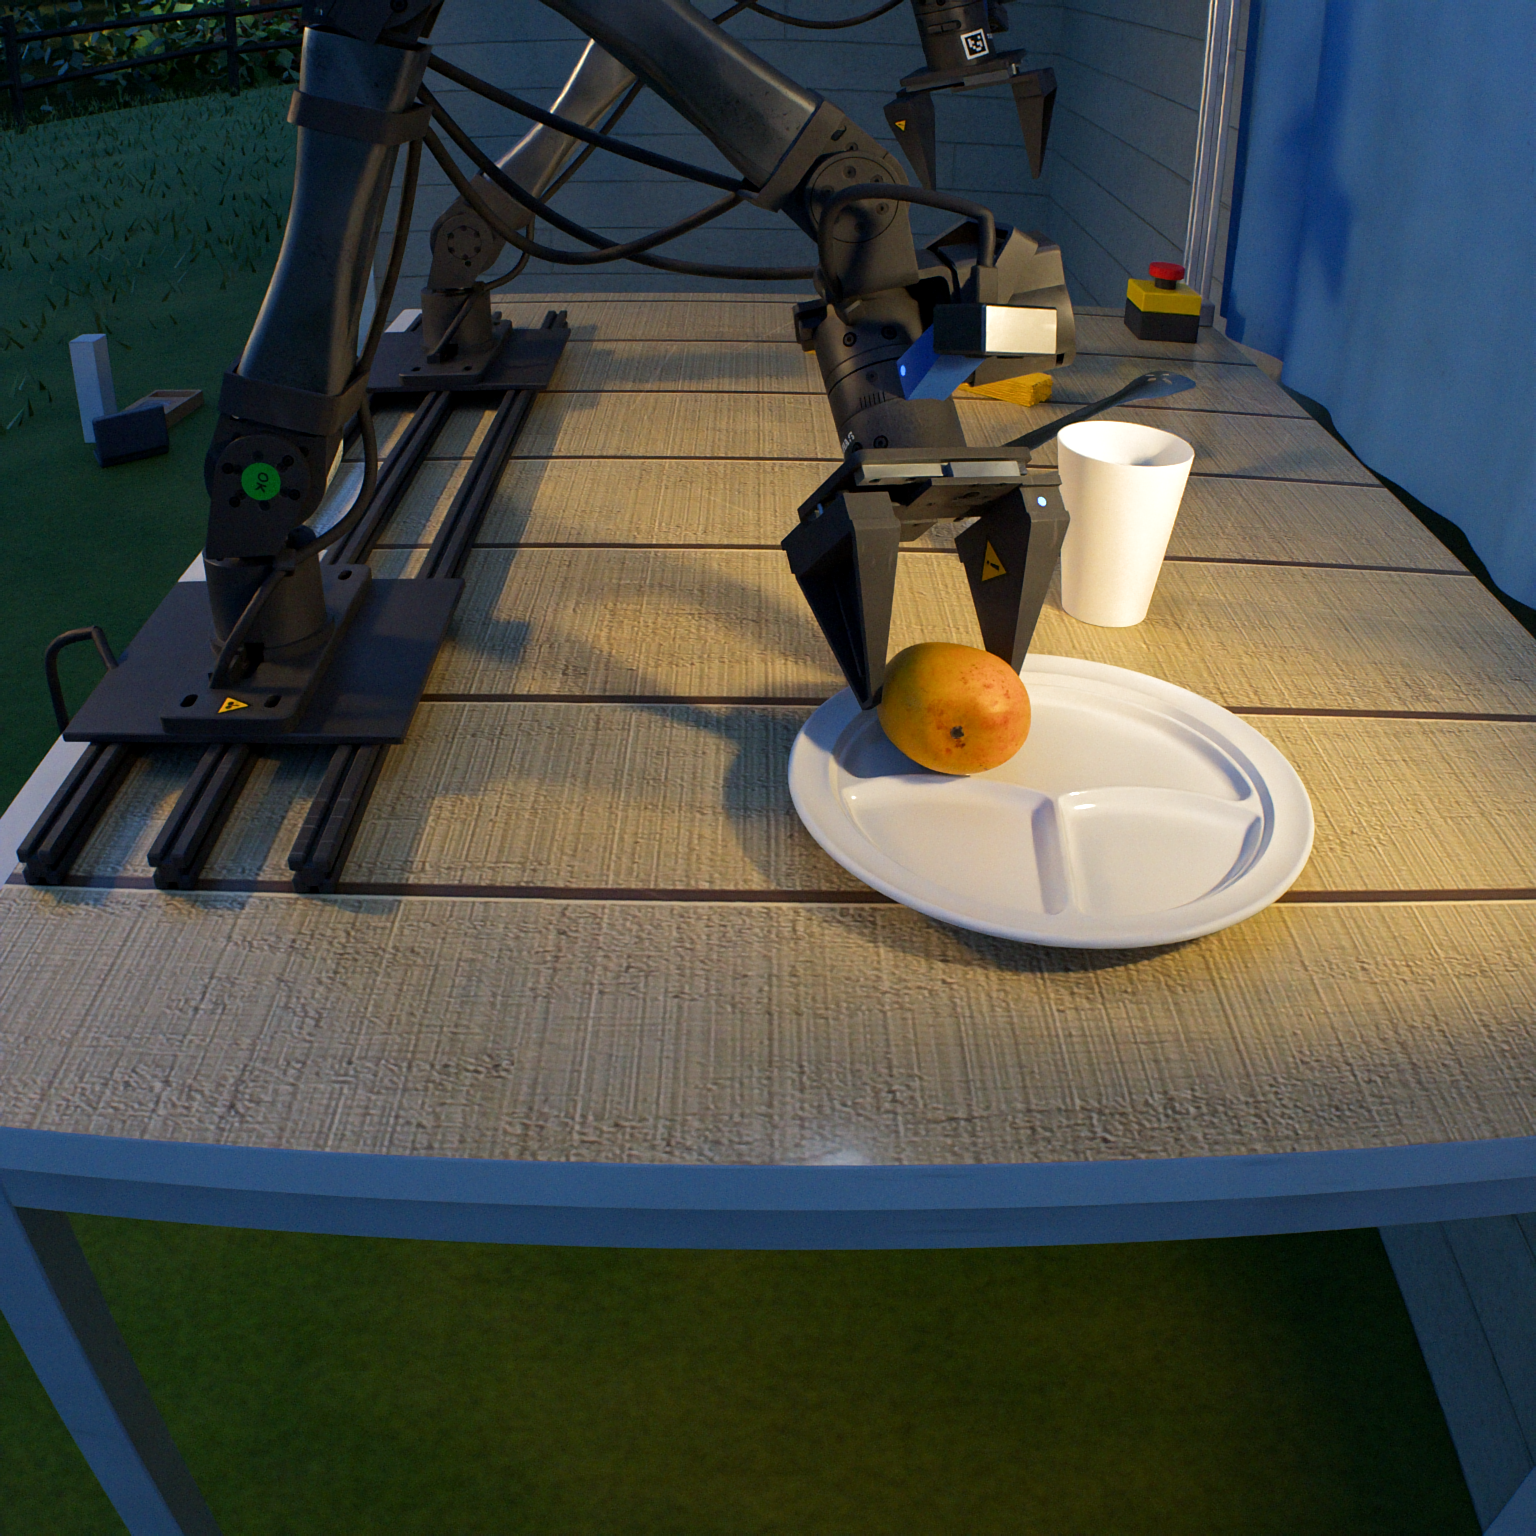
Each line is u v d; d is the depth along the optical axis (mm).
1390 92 1105
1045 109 1190
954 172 3200
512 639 862
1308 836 653
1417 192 1060
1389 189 1121
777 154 647
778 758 751
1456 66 977
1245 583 956
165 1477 692
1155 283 1499
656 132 3164
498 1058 558
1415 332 1093
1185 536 1024
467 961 608
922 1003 590
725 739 766
